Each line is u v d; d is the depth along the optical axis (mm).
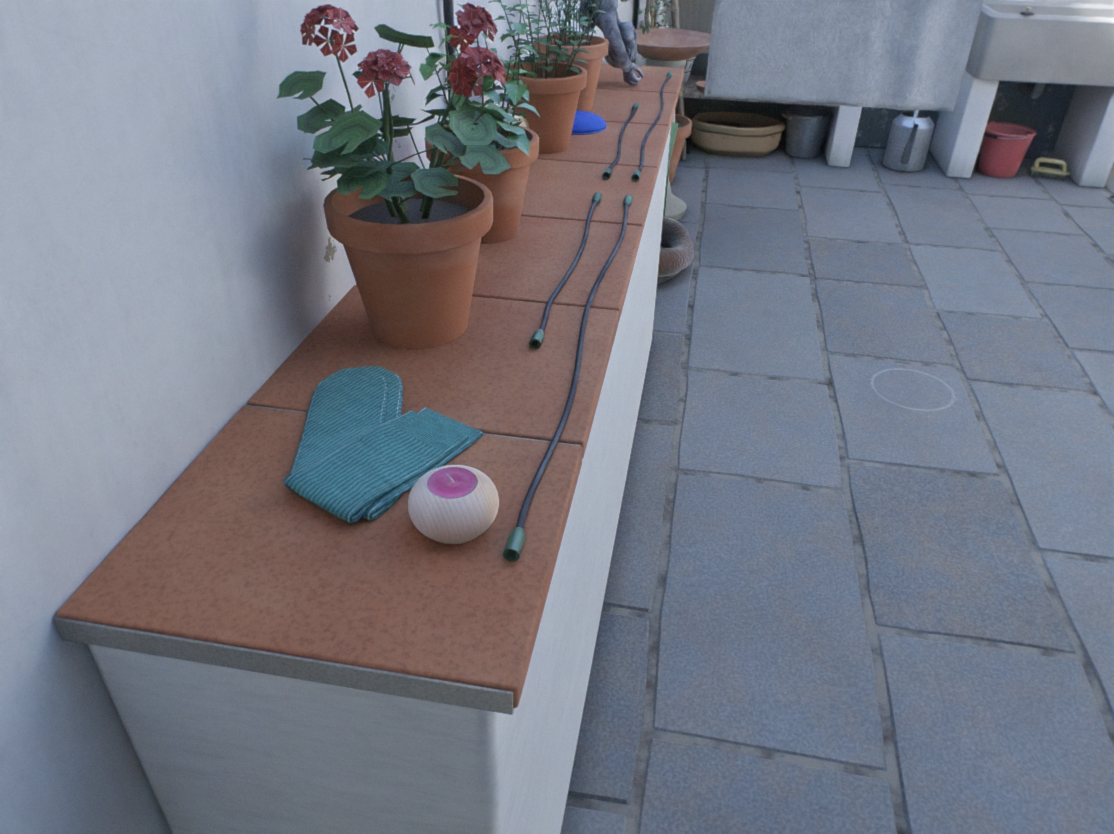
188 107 676
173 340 693
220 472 725
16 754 571
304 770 660
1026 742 1428
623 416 1630
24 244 526
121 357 631
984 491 1995
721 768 1376
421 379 858
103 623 584
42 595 578
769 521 1892
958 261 3144
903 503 1955
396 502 695
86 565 619
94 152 578
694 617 1650
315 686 594
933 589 1724
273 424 786
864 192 3781
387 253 813
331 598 605
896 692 1509
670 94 1902
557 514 686
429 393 836
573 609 1070
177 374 704
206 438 760
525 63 1522
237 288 779
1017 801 1338
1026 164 4169
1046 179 3978
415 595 609
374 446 729
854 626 1637
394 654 564
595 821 1298
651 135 1621
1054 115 4142
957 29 2385
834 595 1705
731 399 2316
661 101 1825
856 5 2391
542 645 802
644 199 1318
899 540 1846
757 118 4321
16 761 572
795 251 3198
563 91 1428
